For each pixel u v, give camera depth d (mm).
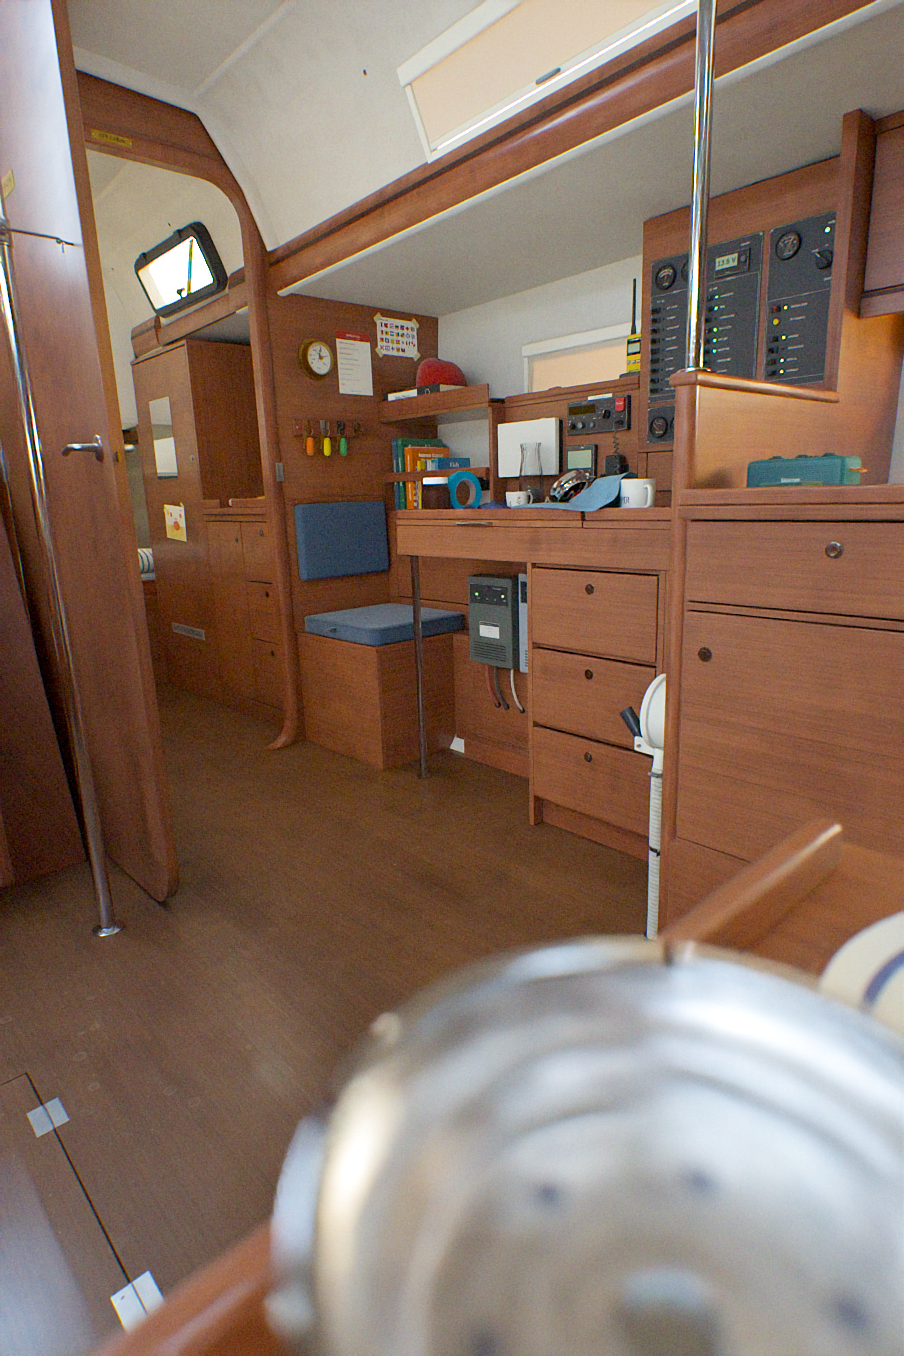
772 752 1200
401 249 2148
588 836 1956
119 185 2686
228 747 2774
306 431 2623
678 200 1884
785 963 279
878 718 1073
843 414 1624
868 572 1048
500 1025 91
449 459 2723
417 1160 79
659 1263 75
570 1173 85
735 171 1729
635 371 2174
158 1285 879
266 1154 1049
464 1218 80
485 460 2868
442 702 2621
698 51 1126
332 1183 65
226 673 3263
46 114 1342
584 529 1739
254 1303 148
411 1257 71
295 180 2227
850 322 1579
